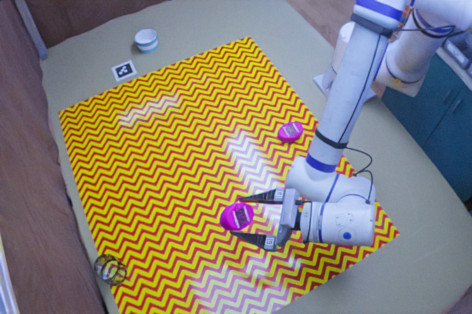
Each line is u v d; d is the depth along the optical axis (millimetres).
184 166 1313
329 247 1153
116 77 1550
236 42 1652
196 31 1699
